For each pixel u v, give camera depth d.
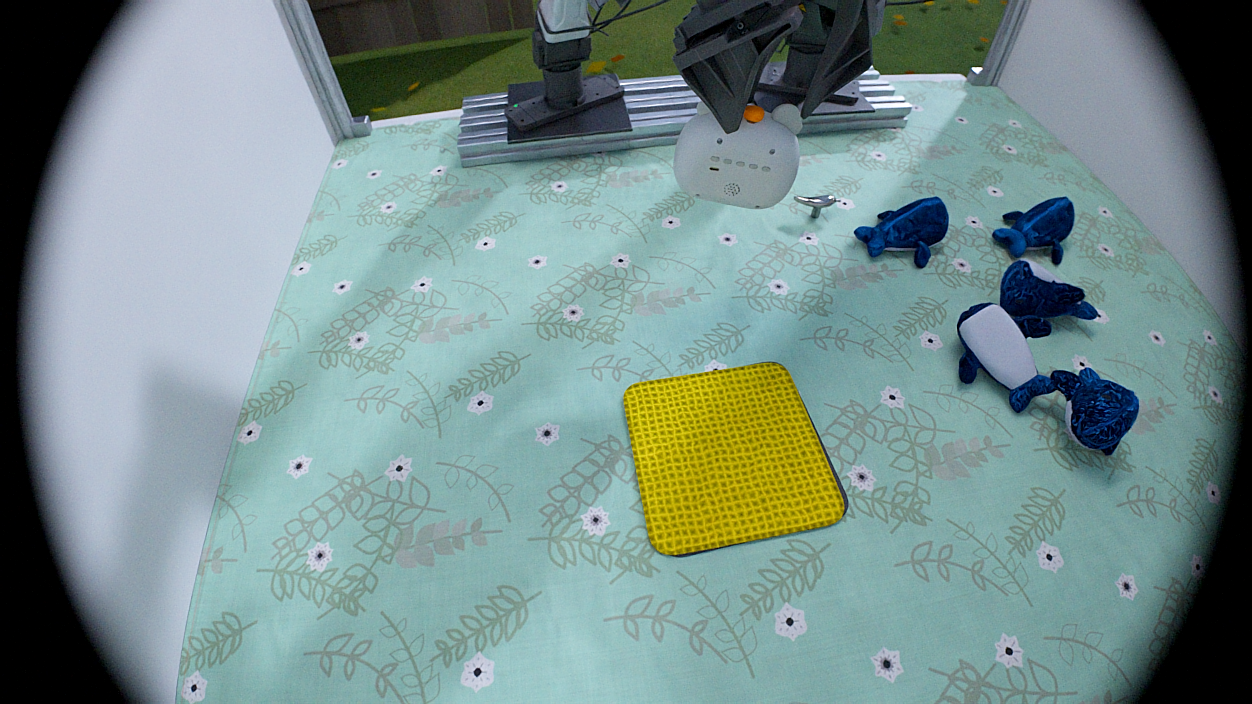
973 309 0.570
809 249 0.713
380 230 0.759
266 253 0.662
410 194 0.811
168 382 0.463
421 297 0.674
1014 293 0.605
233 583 0.455
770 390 0.571
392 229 0.760
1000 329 0.547
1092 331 0.617
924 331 0.622
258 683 0.403
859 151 0.858
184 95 0.509
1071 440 0.527
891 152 0.857
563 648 0.426
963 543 0.468
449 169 0.849
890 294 0.660
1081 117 0.831
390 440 0.548
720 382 0.579
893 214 0.692
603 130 0.822
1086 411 0.476
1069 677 0.389
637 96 0.899
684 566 0.466
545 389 0.584
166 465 0.445
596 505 0.502
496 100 0.905
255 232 0.640
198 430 0.497
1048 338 0.612
